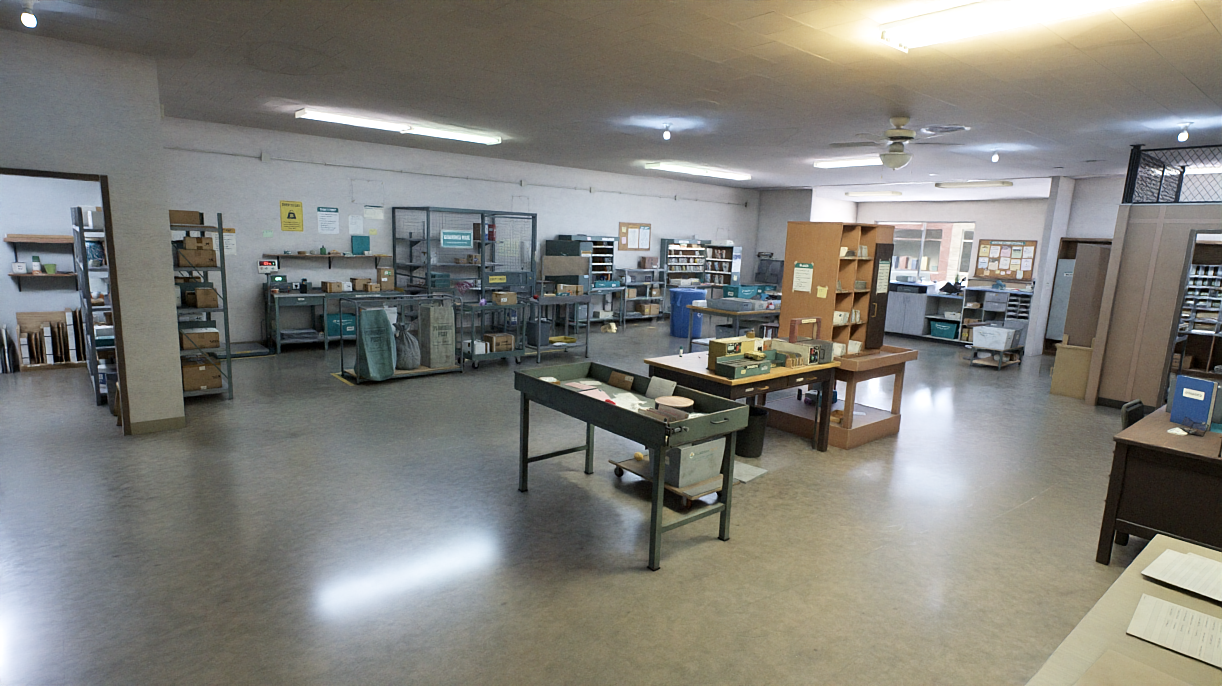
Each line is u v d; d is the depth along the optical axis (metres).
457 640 2.893
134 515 3.989
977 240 16.814
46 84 4.793
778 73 4.813
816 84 5.107
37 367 7.466
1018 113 5.953
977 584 3.567
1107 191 10.909
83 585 3.231
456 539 3.821
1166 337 7.362
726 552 3.795
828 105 5.868
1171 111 5.705
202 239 6.305
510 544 3.785
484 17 3.813
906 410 7.239
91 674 2.617
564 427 6.087
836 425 5.867
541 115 6.931
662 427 3.375
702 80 5.111
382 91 6.056
